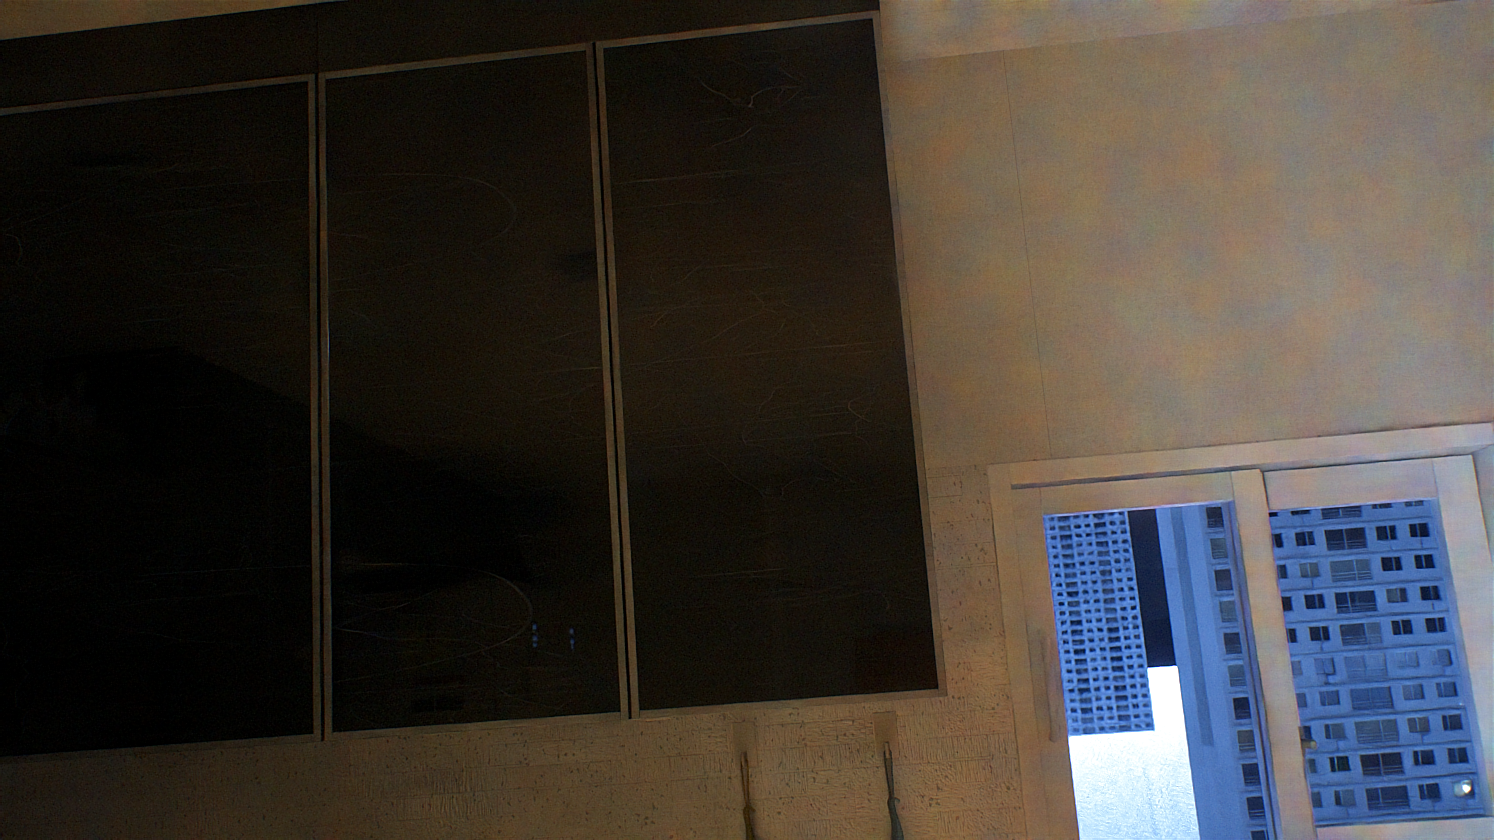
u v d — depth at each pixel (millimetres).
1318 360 1778
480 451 1505
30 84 1651
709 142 1551
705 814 1737
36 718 1494
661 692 1436
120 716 1486
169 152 1613
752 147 1544
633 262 1531
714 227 1530
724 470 1475
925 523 1443
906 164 1884
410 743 1790
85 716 1490
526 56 1592
